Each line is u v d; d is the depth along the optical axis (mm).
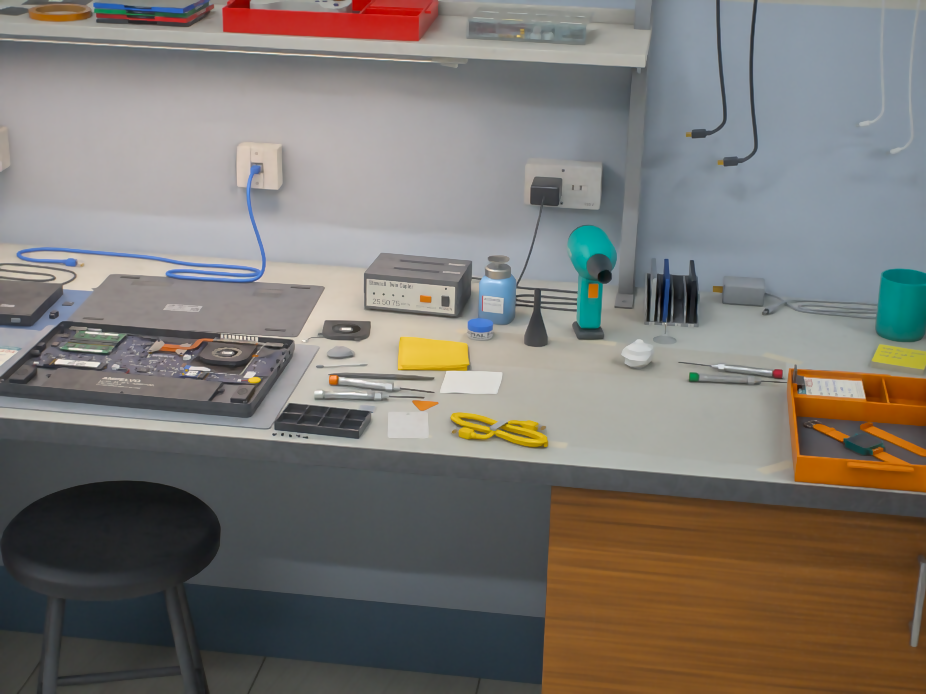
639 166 2617
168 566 2433
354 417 2221
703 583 2171
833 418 2247
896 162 2609
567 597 2209
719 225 2687
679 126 2639
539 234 2738
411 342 2449
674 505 2138
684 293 2590
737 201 2669
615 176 2684
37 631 3169
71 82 2764
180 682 3027
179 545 2476
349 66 2684
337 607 3052
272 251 2819
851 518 2107
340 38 2428
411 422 2216
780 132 2619
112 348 2395
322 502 2978
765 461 2128
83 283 2697
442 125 2696
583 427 2214
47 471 3039
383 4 2524
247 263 2806
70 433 2197
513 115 2673
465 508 2939
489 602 3000
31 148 2817
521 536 2943
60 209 2849
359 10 2613
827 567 2137
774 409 2283
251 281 2708
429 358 2413
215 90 2732
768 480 2078
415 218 2760
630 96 2579
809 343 2517
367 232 2781
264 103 2727
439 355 2426
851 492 2062
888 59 2554
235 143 2759
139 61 2733
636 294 2704
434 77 2670
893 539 2109
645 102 2581
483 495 2925
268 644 3103
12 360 2383
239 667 3077
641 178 2679
